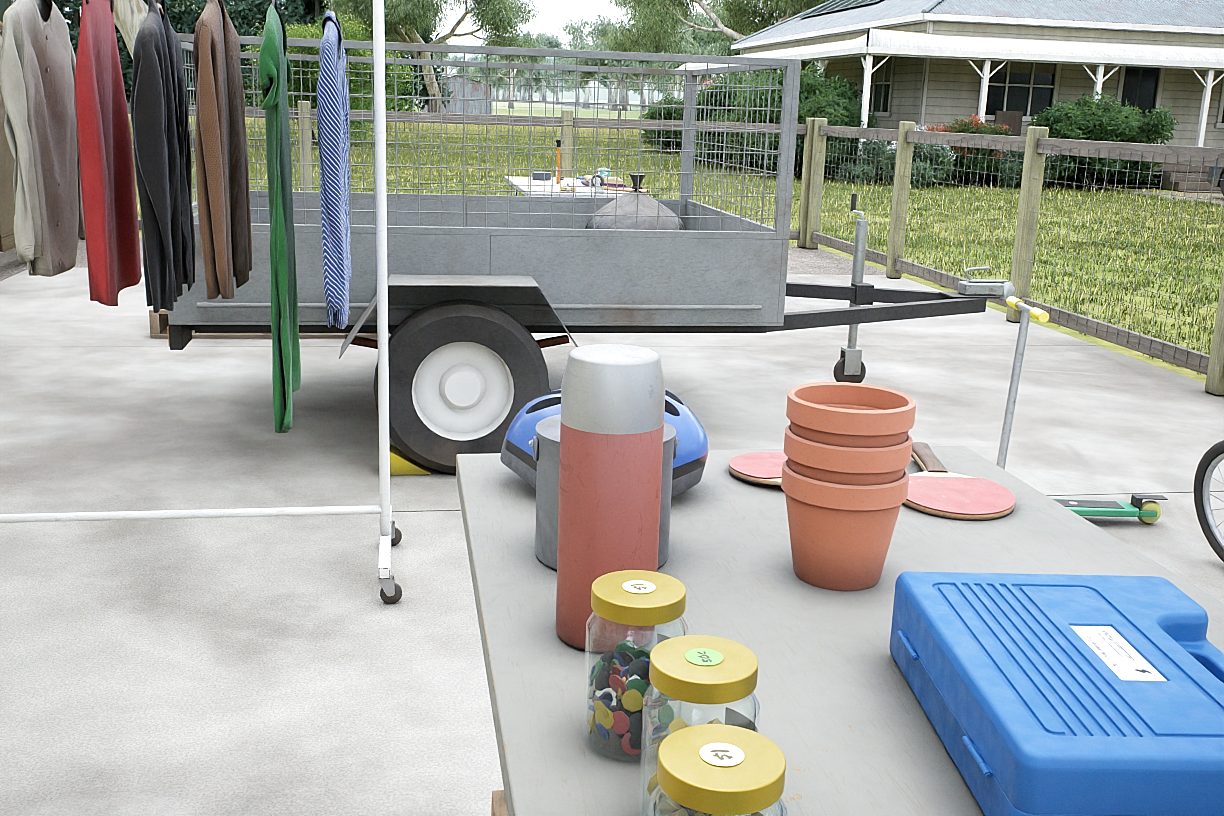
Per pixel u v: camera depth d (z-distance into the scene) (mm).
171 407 4825
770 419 4953
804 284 5429
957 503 1482
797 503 1218
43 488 3793
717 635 1112
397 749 2336
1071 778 763
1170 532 3736
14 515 3001
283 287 2785
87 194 2645
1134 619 977
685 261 4209
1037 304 7283
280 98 2795
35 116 2694
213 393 5074
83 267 8572
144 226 2671
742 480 1583
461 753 2329
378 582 3142
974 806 849
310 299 4021
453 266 4076
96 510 3610
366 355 5931
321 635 2821
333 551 3347
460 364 4030
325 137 2686
